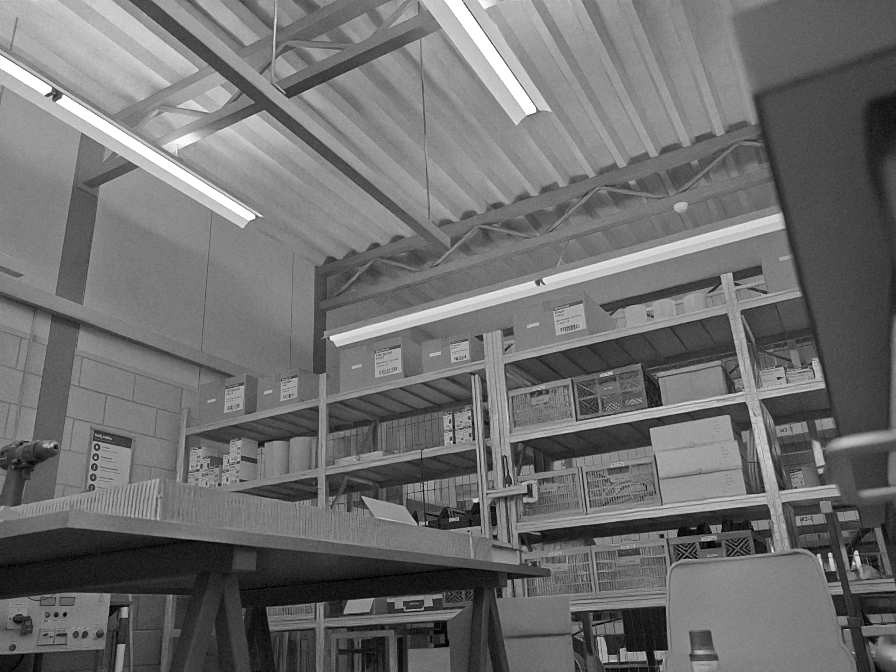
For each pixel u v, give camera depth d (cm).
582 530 404.2
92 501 135.4
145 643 456.3
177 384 524.7
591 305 395.1
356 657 632.0
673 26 459.0
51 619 346.6
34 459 170.6
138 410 490.7
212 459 489.2
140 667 449.7
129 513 129.8
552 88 506.1
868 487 114.5
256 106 427.8
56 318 451.8
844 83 26.7
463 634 283.5
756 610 202.0
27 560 160.5
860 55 25.6
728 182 536.7
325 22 419.8
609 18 450.3
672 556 328.0
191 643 129.5
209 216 593.4
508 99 405.5
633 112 520.9
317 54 454.0
